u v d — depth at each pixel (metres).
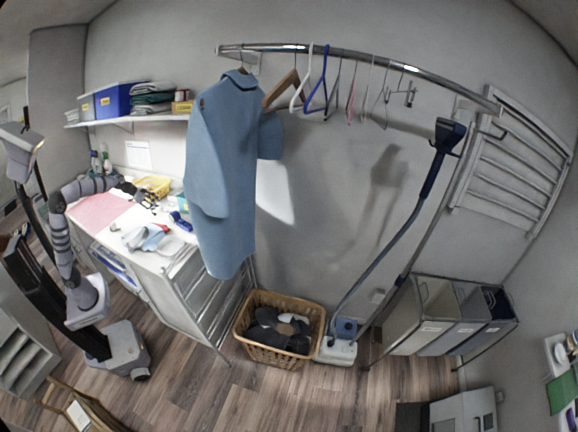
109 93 0.683
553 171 0.550
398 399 0.970
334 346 1.162
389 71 0.664
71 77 0.749
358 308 1.447
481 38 0.430
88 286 0.601
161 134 1.049
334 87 0.429
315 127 0.867
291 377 1.131
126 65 0.820
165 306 0.962
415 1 0.449
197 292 0.900
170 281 0.657
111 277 1.400
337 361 1.170
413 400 0.943
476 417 0.456
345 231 1.113
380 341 1.411
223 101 0.483
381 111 0.763
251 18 0.638
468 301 1.037
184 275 0.773
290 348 1.045
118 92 0.681
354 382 1.116
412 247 1.065
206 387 0.956
